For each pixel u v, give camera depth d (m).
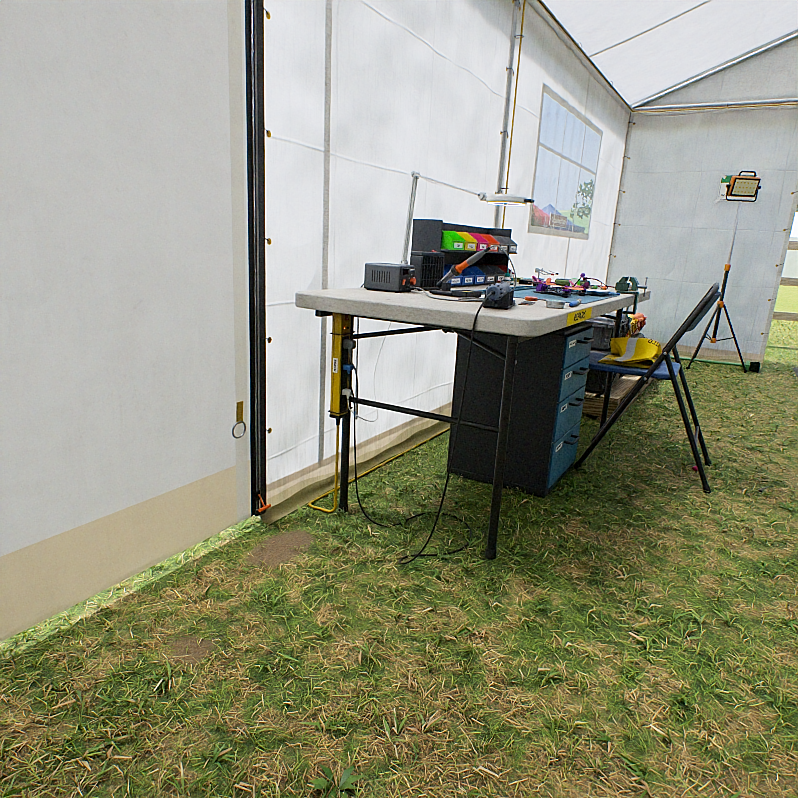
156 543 1.610
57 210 1.236
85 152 1.265
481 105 2.831
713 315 5.066
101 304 1.354
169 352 1.536
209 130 1.525
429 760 1.100
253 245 1.724
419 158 2.423
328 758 1.074
